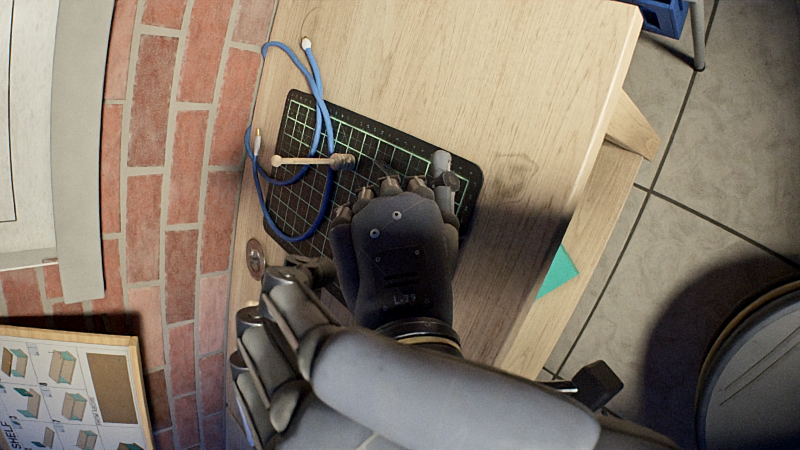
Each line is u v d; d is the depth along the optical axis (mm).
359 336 85
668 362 883
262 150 630
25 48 381
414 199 259
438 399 72
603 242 841
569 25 291
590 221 858
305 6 523
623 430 67
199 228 690
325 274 147
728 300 775
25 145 436
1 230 449
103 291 549
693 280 833
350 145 478
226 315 828
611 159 808
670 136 839
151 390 746
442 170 297
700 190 805
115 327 628
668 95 825
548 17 301
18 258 468
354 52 463
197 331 785
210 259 734
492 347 377
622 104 455
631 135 565
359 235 252
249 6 560
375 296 234
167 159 587
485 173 364
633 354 949
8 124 407
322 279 146
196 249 702
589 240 864
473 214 377
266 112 613
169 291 692
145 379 724
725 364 593
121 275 604
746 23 664
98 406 544
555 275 907
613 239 969
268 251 645
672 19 680
